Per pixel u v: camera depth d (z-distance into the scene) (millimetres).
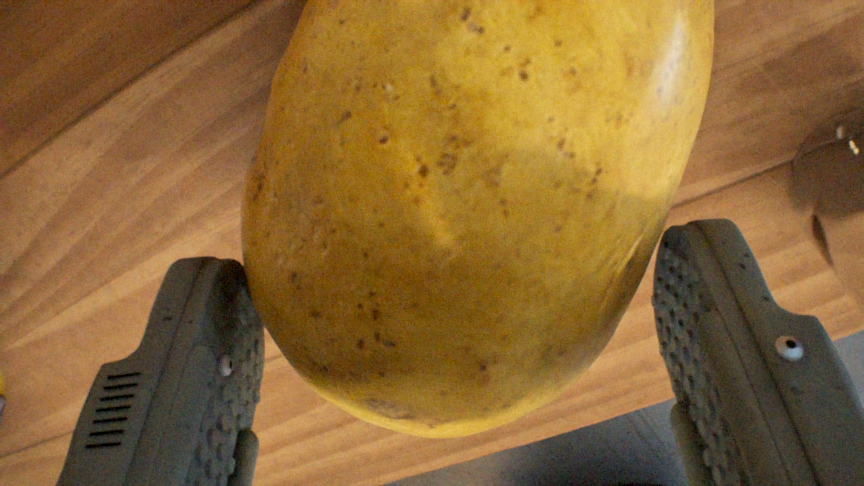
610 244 83
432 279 79
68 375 198
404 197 77
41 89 135
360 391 92
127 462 72
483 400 90
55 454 229
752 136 143
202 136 144
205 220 159
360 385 91
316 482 234
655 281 113
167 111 139
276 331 96
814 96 136
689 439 95
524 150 72
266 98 138
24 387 203
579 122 72
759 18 126
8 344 189
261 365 117
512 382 89
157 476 72
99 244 163
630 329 183
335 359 89
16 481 245
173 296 95
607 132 74
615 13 69
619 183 78
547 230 78
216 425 93
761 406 72
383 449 219
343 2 76
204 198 154
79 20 125
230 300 104
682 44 74
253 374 112
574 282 83
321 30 78
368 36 74
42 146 144
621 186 78
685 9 73
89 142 144
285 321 92
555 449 368
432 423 95
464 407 90
